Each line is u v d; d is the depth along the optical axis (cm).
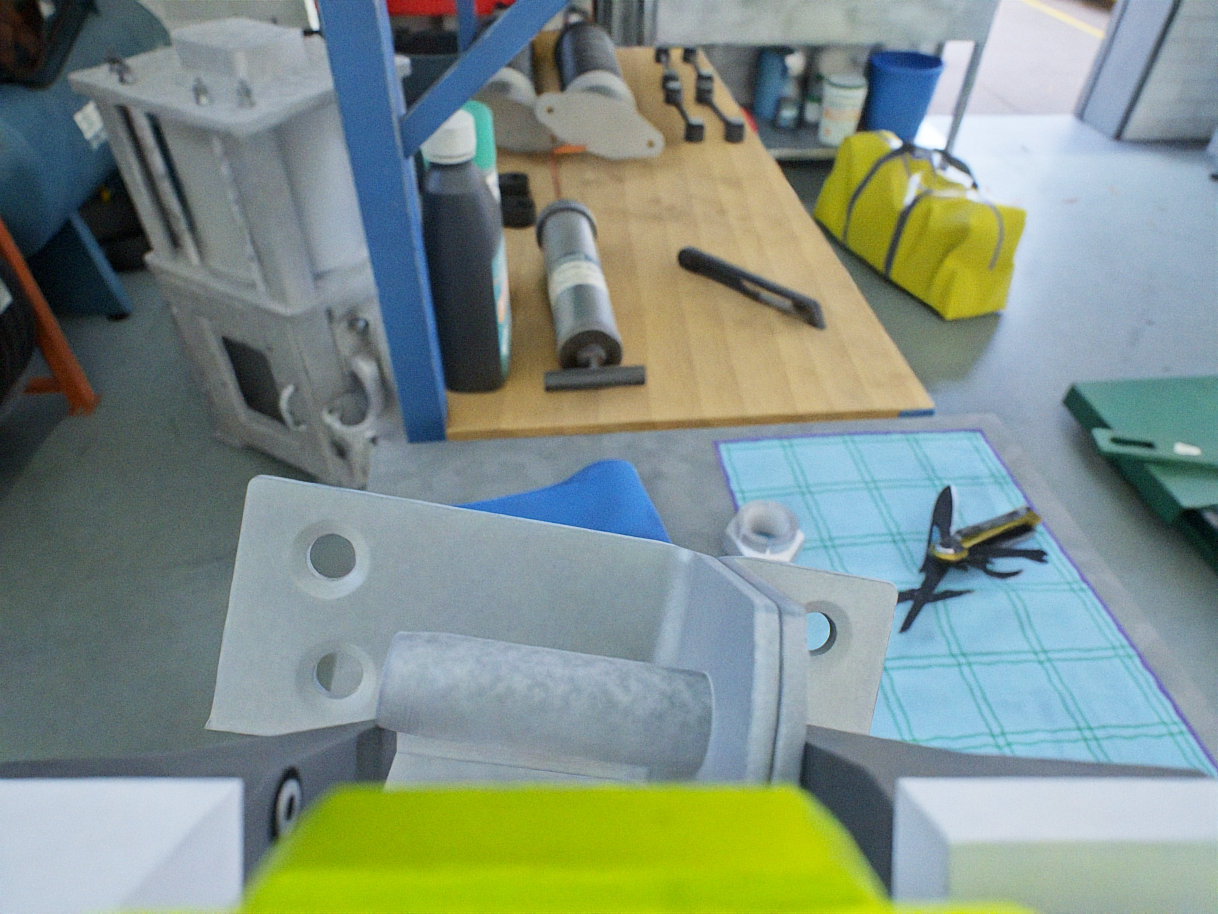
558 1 47.1
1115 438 185.7
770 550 49.9
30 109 196.3
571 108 103.8
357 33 46.6
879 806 8.1
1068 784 7.6
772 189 107.4
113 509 176.7
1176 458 180.2
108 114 143.0
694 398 71.8
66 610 155.9
